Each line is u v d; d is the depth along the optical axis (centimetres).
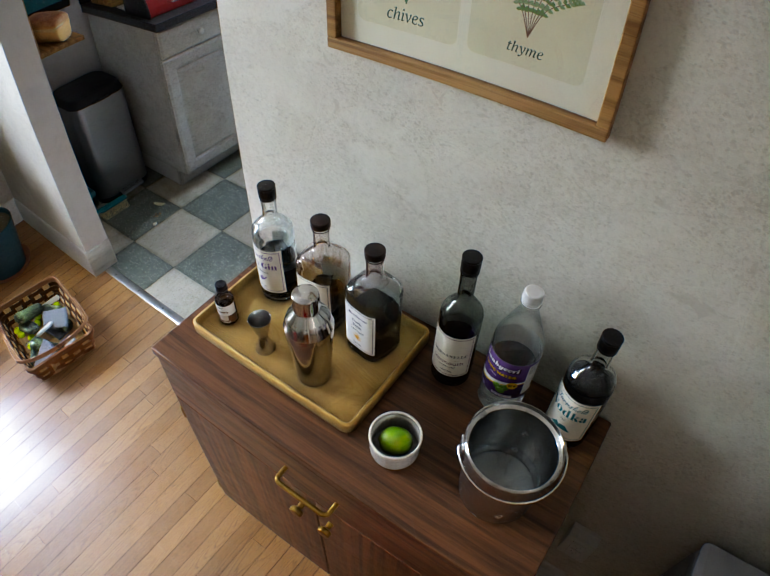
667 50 57.4
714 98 57.3
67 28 183.4
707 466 92.4
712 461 91.0
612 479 111.3
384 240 108.0
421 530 85.5
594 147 70.6
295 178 112.5
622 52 58.8
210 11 240.8
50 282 226.9
